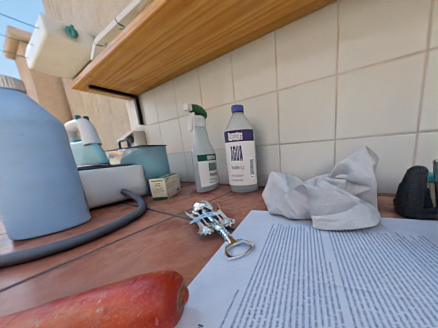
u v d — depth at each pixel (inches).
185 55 18.90
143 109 30.09
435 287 4.86
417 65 11.60
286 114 17.00
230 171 17.35
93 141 16.67
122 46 16.65
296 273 5.78
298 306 4.57
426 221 8.73
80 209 11.61
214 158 19.74
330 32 13.72
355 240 7.48
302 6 13.42
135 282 3.85
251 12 13.65
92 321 3.27
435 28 10.84
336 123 14.88
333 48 13.85
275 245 7.54
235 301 4.86
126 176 16.83
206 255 7.18
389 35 12.00
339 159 15.36
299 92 15.92
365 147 9.67
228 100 20.28
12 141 9.07
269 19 14.52
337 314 4.29
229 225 9.15
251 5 12.99
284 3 13.02
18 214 9.53
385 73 12.53
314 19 14.10
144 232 9.82
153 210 13.76
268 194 12.24
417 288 4.87
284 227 9.18
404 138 12.75
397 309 4.30
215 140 22.73
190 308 4.74
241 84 18.92
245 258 6.77
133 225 10.96
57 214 10.51
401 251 6.53
